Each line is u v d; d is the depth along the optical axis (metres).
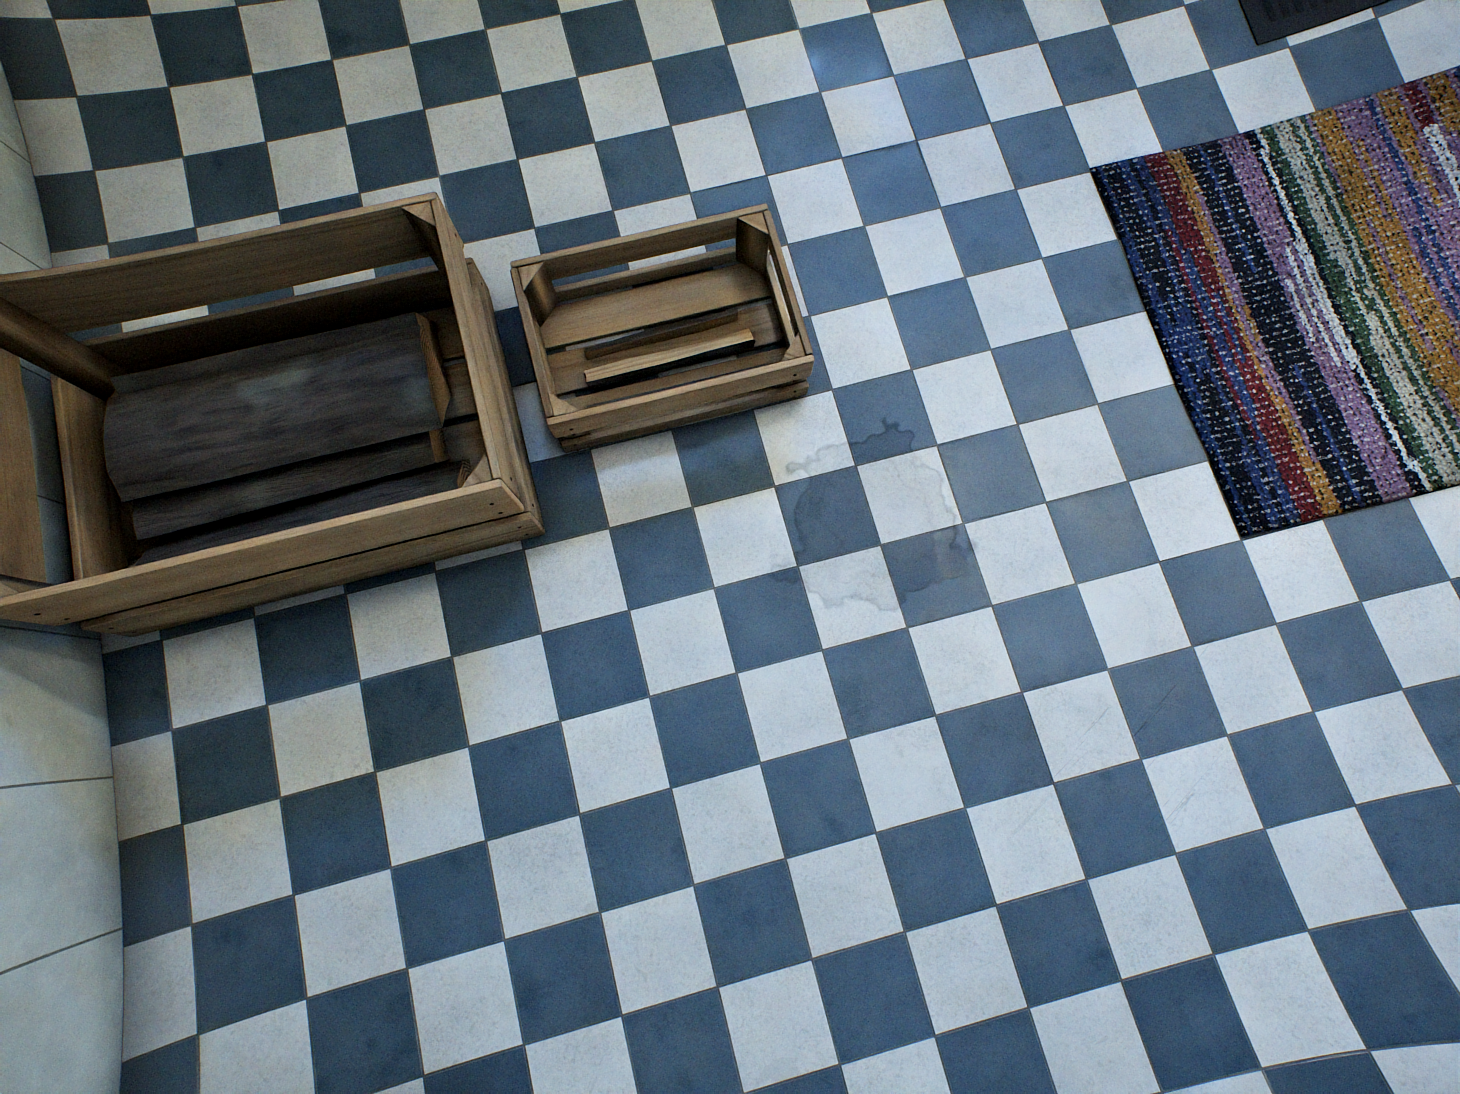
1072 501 1.024
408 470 1.017
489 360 0.975
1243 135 1.136
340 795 0.941
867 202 1.113
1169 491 1.028
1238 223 1.107
